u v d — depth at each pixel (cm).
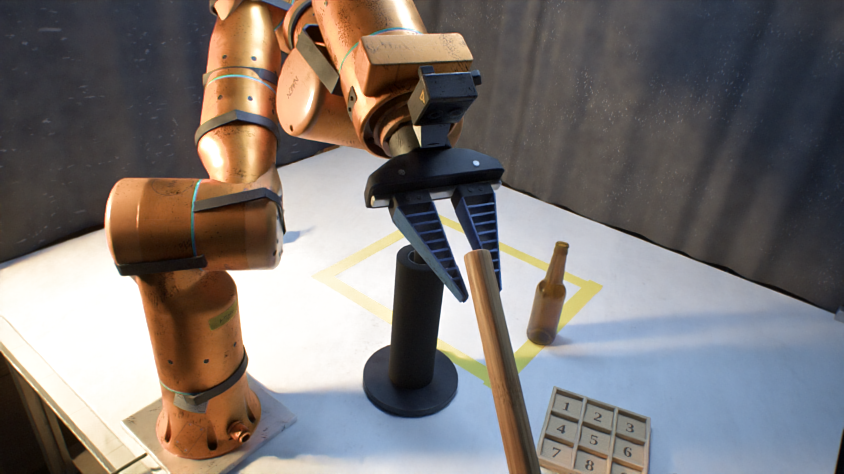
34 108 122.9
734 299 138.2
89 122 132.8
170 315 75.5
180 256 71.3
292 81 61.3
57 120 128.0
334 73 54.5
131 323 114.3
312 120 59.2
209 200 70.7
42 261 129.4
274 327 116.5
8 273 124.8
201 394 82.8
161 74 142.0
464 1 169.0
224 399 86.1
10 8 112.9
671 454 97.3
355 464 90.6
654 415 104.4
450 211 164.9
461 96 44.1
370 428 96.8
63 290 121.3
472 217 47.9
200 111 152.9
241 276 130.4
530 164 175.5
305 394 102.1
